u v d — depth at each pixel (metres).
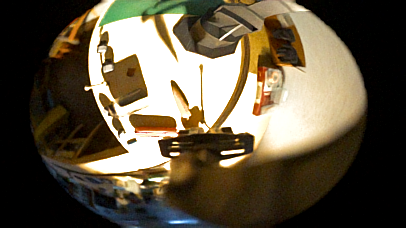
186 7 0.143
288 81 0.367
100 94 0.211
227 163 0.642
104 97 0.220
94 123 1.059
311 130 0.283
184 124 0.353
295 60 0.230
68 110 0.704
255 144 0.640
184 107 0.294
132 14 0.107
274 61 0.334
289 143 0.413
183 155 0.092
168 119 0.324
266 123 0.552
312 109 0.276
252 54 0.307
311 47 0.151
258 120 0.500
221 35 0.172
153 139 0.340
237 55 0.294
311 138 0.278
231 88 0.349
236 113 0.413
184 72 0.273
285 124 0.442
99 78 0.190
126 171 0.377
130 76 0.221
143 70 0.232
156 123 0.316
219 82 0.323
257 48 0.300
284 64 0.296
